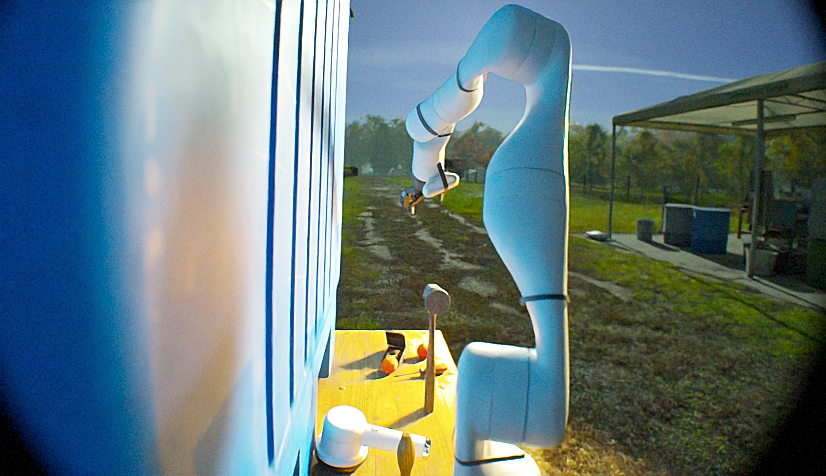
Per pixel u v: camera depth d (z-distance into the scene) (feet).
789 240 13.412
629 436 5.029
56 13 0.321
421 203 45.294
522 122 1.546
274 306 1.064
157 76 0.436
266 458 0.971
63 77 0.333
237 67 0.706
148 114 0.423
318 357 2.289
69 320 0.347
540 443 1.096
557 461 4.610
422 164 2.904
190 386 0.540
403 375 3.181
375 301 10.757
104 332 0.373
